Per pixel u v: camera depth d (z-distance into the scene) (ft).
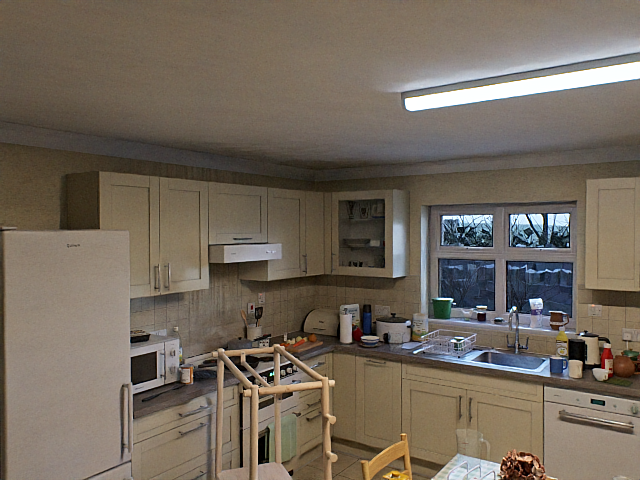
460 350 12.625
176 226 10.984
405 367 13.061
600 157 12.221
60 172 10.018
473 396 12.107
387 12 4.454
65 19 4.597
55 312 7.742
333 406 14.296
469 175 13.998
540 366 11.843
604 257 11.332
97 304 8.288
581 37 5.069
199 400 10.383
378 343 14.008
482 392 11.993
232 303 13.779
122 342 8.661
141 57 5.603
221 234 12.010
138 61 5.736
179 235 11.051
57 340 7.771
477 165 13.823
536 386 11.352
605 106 7.946
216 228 11.916
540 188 13.004
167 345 10.449
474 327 13.983
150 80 6.465
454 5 4.323
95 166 10.603
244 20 4.614
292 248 14.217
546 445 11.201
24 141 9.451
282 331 15.497
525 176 13.197
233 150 12.209
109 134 10.131
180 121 8.917
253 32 4.895
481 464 8.073
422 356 12.807
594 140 11.021
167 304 12.057
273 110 8.104
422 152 12.625
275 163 14.647
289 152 12.550
